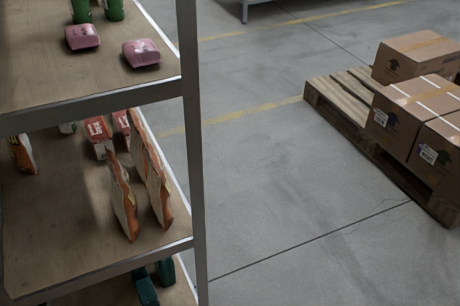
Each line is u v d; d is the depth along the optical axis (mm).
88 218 1082
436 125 1749
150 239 1029
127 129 1261
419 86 2002
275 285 1585
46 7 988
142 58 738
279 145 2257
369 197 1952
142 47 752
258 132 2349
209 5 3912
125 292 1429
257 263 1662
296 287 1578
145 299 1232
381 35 3393
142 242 1022
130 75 732
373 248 1722
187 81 733
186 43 686
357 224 1823
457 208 1722
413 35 2467
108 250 1003
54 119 671
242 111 2513
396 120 1911
